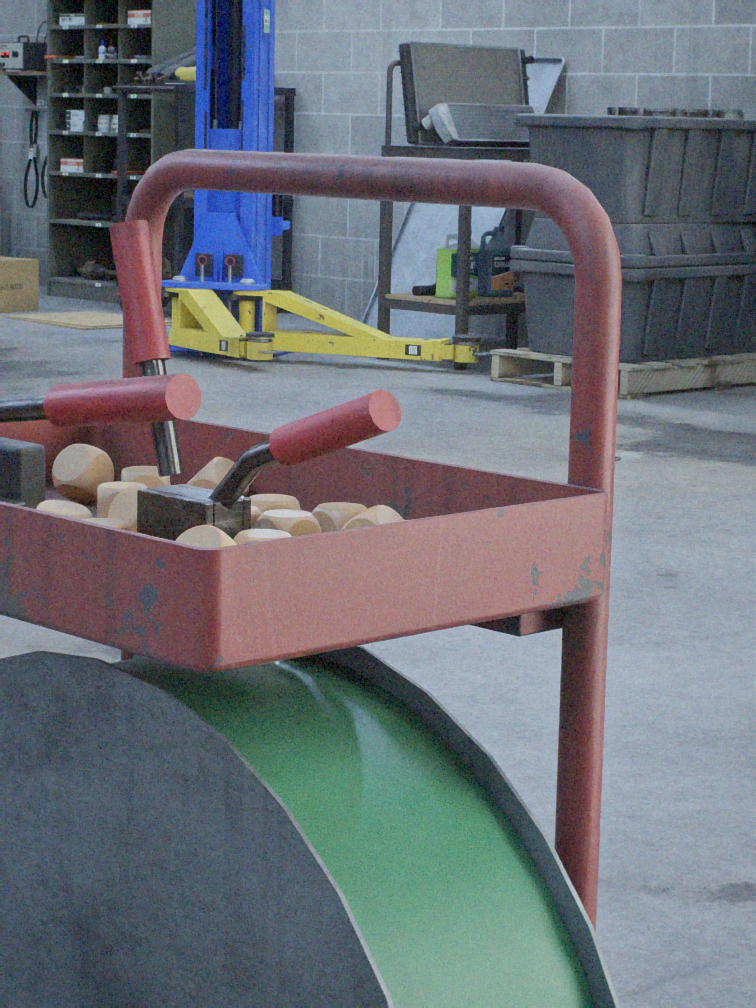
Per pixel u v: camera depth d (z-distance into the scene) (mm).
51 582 1160
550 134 9005
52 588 1160
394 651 4524
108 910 1341
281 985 1235
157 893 1306
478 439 7545
